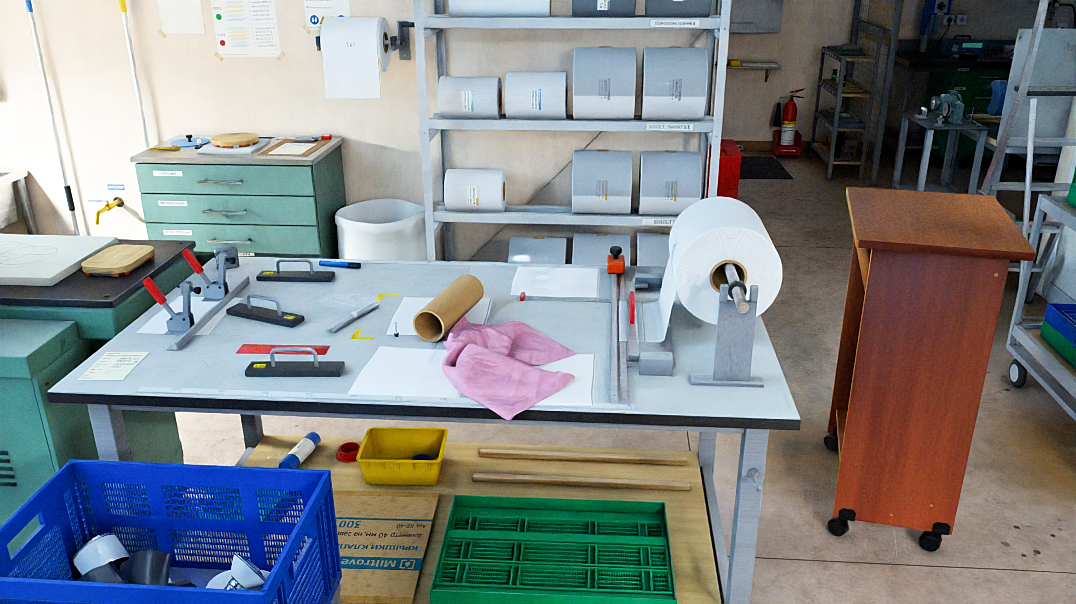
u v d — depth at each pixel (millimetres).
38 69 4211
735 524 2032
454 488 2692
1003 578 2640
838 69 7531
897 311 2501
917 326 2502
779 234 5668
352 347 2173
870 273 2482
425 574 2330
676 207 3832
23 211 4441
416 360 2104
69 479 1970
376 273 2649
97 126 4295
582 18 3601
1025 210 3827
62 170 4335
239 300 2457
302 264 2725
